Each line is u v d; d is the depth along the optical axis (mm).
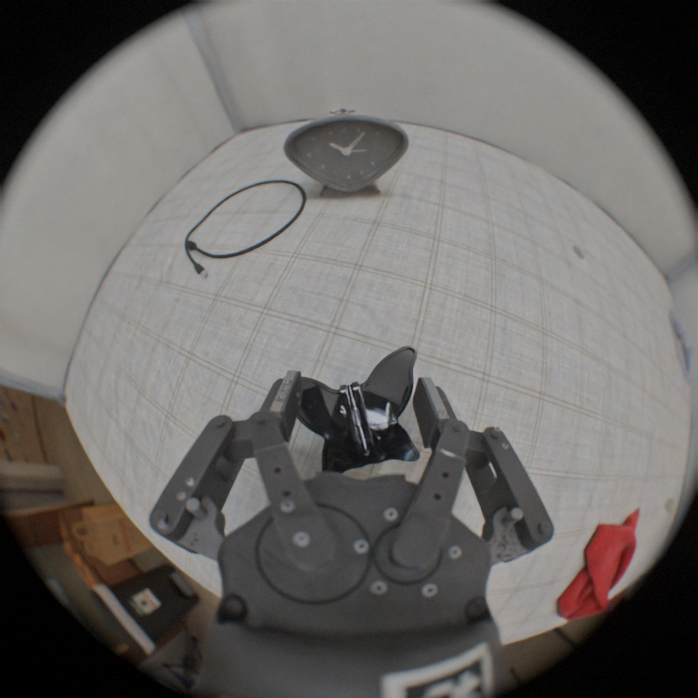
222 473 79
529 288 167
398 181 227
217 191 272
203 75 169
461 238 190
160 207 304
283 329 177
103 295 246
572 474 109
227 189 267
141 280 230
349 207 215
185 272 215
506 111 183
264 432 81
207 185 289
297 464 144
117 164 172
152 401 170
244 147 337
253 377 167
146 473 147
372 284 181
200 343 182
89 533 345
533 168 248
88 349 212
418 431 144
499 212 201
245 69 198
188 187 307
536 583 74
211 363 175
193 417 161
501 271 175
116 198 212
